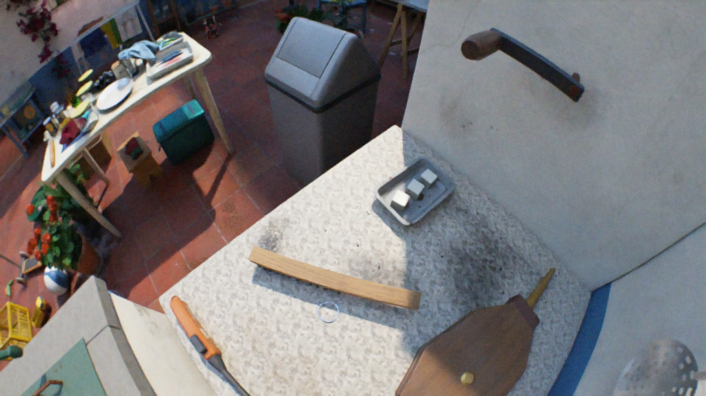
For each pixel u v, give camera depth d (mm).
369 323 360
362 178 511
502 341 307
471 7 304
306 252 422
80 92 748
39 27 1013
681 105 108
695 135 101
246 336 337
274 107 1126
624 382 106
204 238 1251
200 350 279
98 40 1655
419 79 476
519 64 306
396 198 457
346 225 453
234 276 390
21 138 1395
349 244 433
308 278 360
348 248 429
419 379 283
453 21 344
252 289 381
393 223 458
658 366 76
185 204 1359
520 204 450
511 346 300
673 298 124
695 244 117
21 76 1112
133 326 478
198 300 360
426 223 460
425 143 570
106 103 841
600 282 340
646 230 219
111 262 1095
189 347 313
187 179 1460
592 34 183
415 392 272
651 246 213
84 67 2028
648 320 154
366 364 324
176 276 1117
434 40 395
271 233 438
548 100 300
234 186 1445
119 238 1187
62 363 244
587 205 320
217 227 1294
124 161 1229
